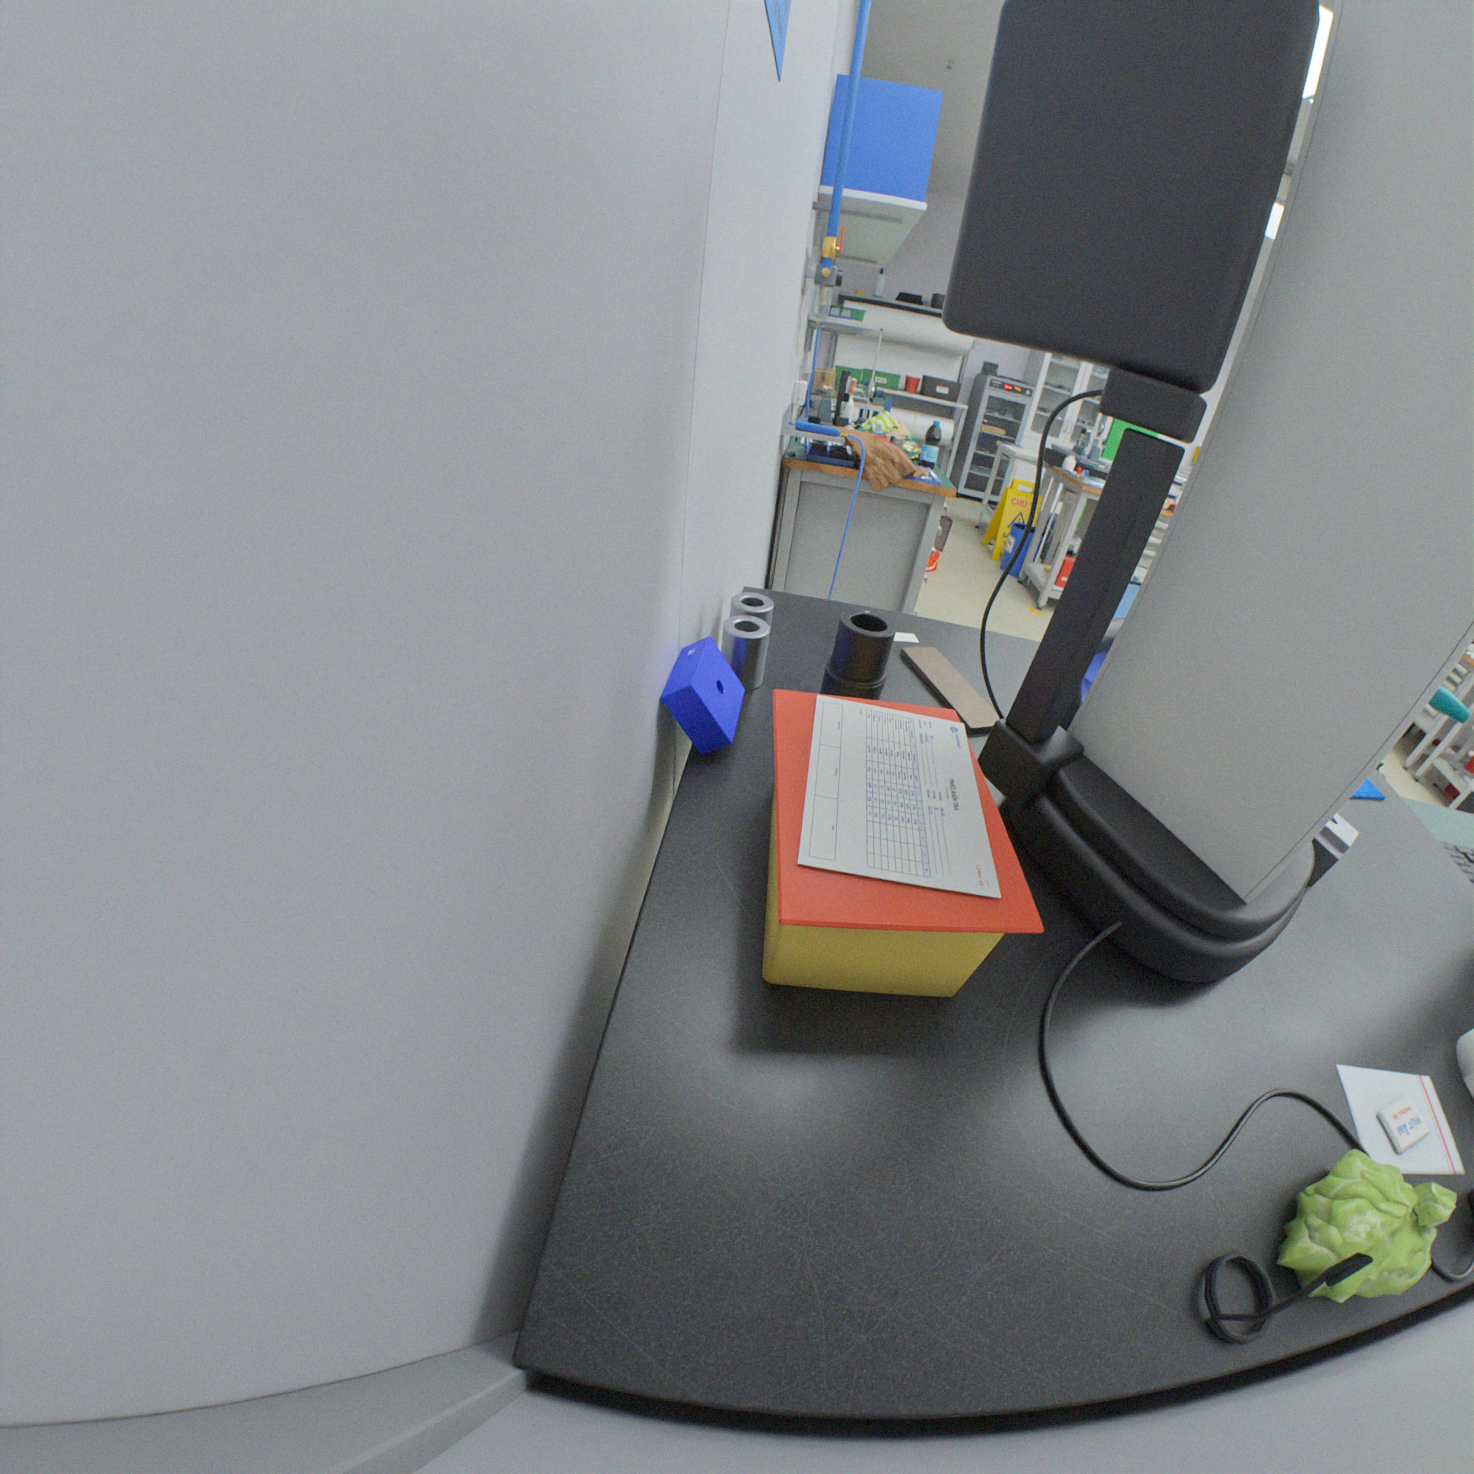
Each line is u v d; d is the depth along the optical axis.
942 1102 0.262
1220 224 0.175
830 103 0.973
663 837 0.387
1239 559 0.265
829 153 1.064
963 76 1.878
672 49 0.148
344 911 0.105
